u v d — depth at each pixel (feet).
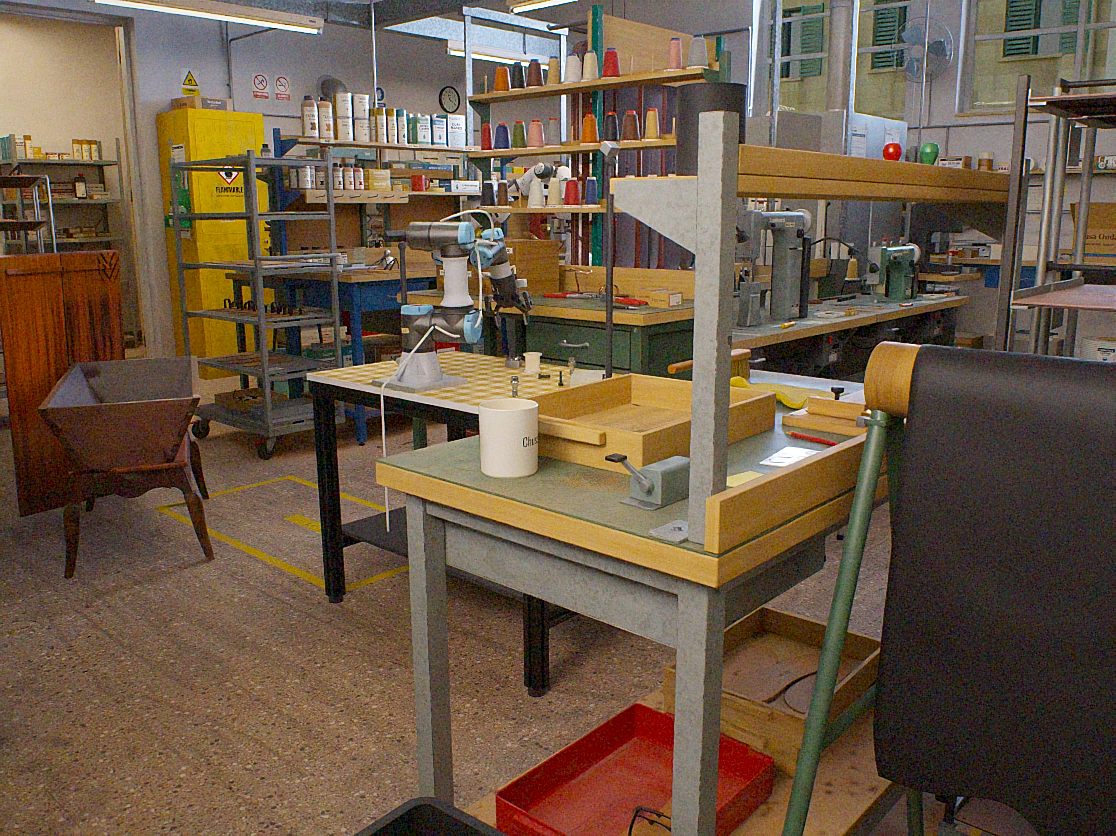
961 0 22.255
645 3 28.345
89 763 6.729
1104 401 3.031
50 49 26.521
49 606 9.470
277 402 16.056
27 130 26.407
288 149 16.167
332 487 9.373
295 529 11.841
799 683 6.004
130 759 6.789
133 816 6.131
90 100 27.578
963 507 3.394
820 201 16.237
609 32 11.497
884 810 5.278
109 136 28.158
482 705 7.588
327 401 9.180
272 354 16.988
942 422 3.399
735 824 4.892
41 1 19.970
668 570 3.349
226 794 6.387
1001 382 3.254
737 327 11.872
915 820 4.767
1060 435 3.126
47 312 12.065
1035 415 3.175
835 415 5.068
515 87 11.561
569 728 7.242
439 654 4.650
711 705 3.517
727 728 5.589
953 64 22.647
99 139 27.951
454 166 19.749
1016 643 3.332
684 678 3.510
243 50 23.659
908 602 3.612
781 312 12.684
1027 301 4.281
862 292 16.681
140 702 7.601
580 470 4.255
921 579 3.554
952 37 22.550
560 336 10.218
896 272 15.533
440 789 4.796
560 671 8.154
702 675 3.449
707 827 3.644
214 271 22.209
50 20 26.394
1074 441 3.098
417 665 4.676
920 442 3.465
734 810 4.857
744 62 26.456
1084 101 4.043
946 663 3.554
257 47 23.932
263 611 9.387
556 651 8.529
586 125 10.908
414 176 18.102
